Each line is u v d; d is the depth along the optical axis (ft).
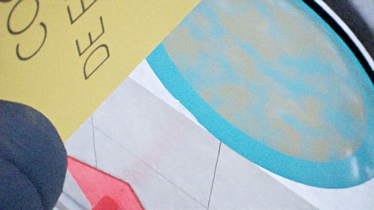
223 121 1.868
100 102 0.954
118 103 10.301
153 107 9.723
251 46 1.630
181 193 11.104
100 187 13.021
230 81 1.783
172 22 1.004
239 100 1.813
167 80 1.869
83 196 14.117
